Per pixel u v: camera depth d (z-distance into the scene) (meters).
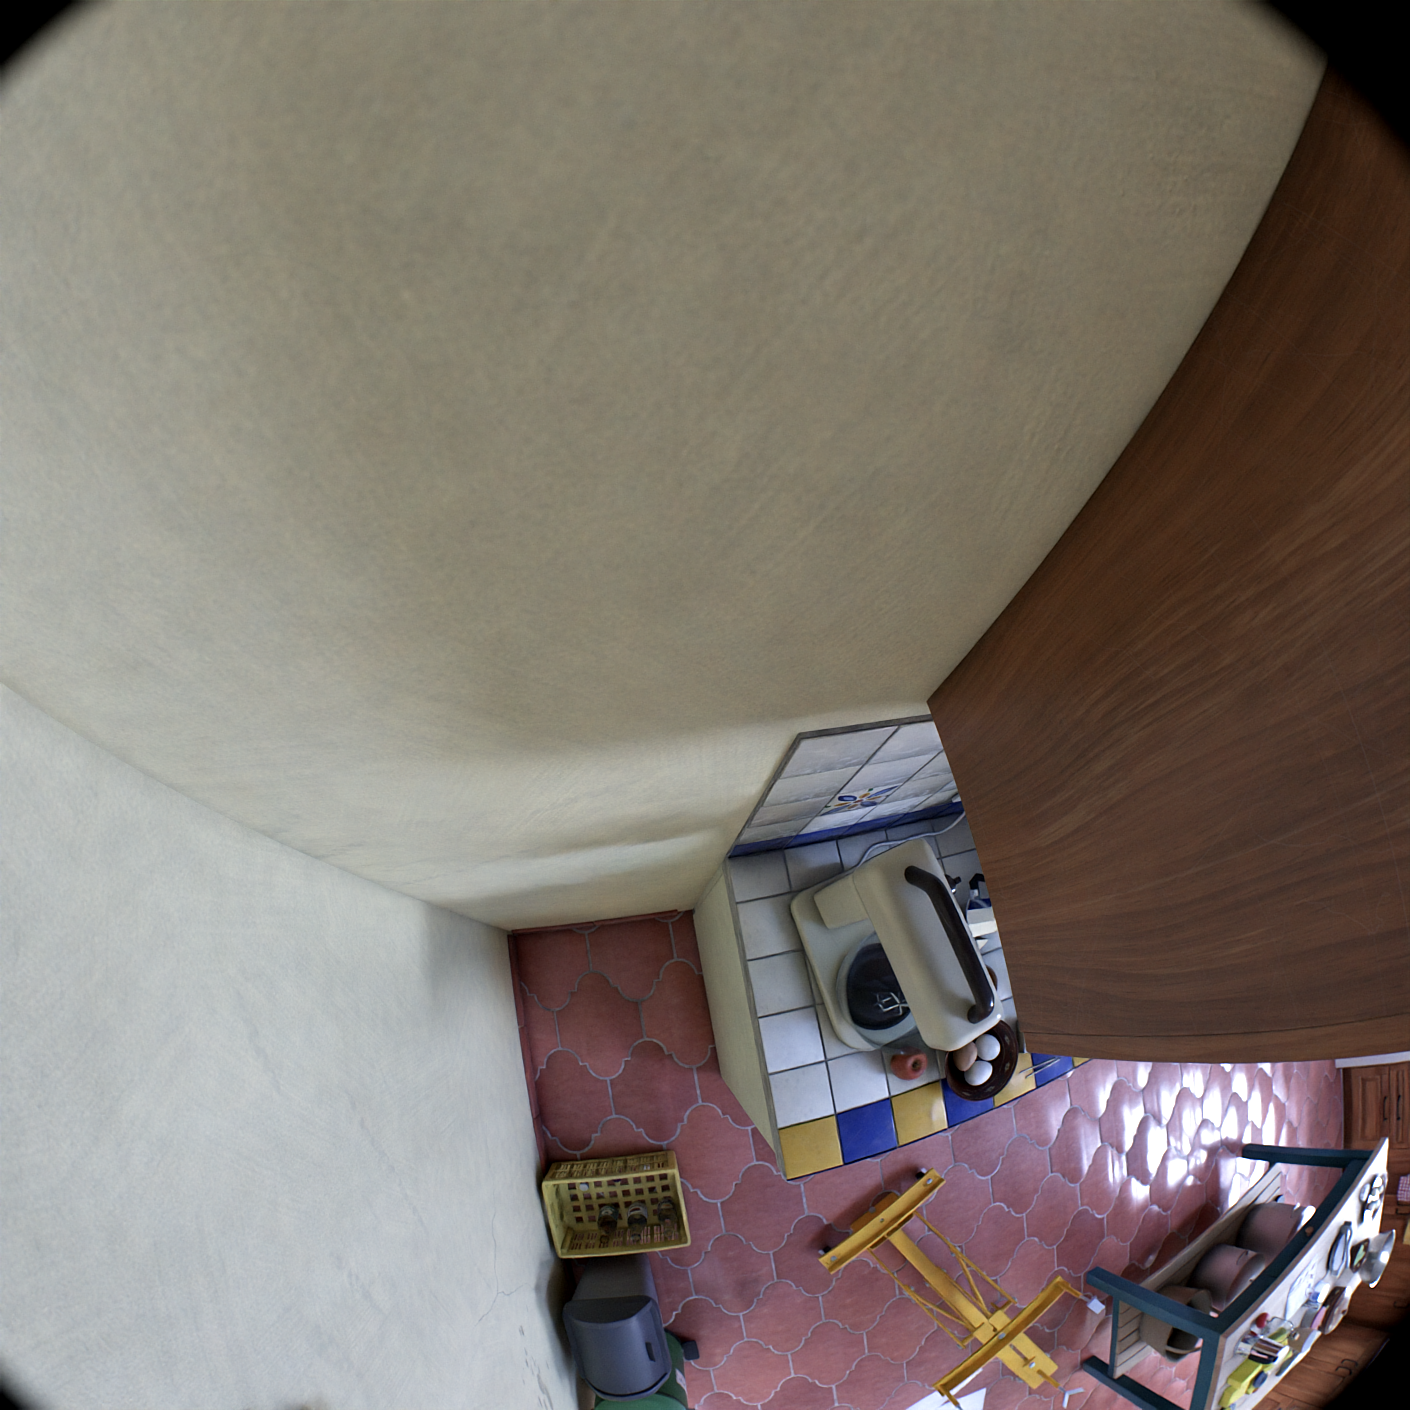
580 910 1.394
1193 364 0.143
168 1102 0.267
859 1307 1.120
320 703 0.319
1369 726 0.098
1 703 0.193
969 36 0.052
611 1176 1.226
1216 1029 0.166
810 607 0.319
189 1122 0.280
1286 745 0.142
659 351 0.161
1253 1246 0.687
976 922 0.854
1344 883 0.107
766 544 0.263
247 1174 0.317
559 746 0.441
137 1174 0.196
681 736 0.461
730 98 0.081
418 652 0.294
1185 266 0.105
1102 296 0.130
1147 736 0.231
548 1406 0.596
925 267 0.132
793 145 0.095
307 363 0.131
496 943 1.500
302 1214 0.361
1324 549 0.108
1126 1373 0.681
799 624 0.334
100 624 0.195
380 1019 0.716
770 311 0.150
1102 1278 0.966
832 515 0.249
